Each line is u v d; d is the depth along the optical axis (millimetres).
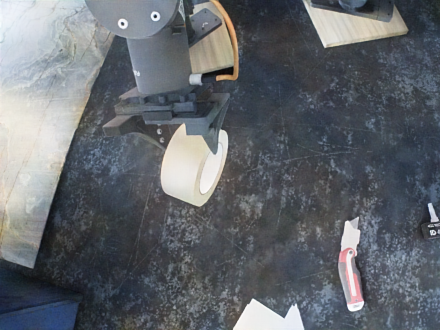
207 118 224
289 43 570
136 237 497
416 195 475
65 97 581
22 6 667
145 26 149
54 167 541
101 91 579
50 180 535
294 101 535
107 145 546
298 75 549
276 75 553
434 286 436
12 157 557
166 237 493
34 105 585
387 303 437
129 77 581
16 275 478
